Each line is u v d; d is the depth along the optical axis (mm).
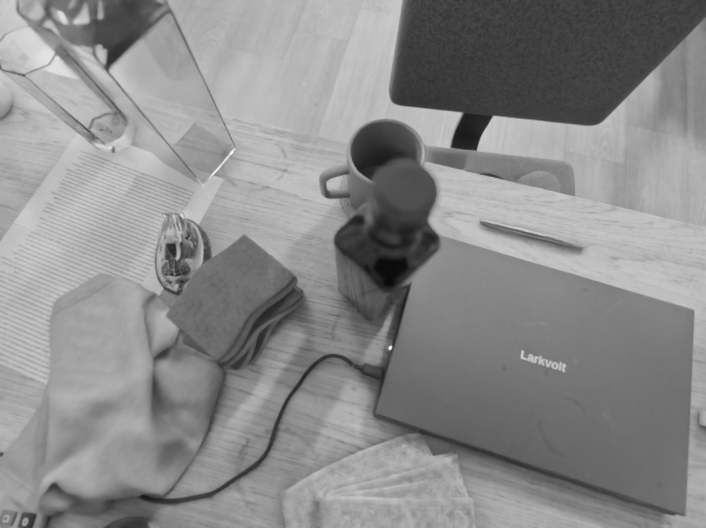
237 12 1490
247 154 475
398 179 171
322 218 452
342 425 386
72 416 353
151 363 374
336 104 1375
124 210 449
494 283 410
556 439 366
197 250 410
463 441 364
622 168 1323
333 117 1358
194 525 358
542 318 400
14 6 1475
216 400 391
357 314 420
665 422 373
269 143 480
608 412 374
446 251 420
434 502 347
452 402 374
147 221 446
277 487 369
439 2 488
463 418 370
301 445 380
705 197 1297
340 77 1410
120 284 411
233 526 359
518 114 657
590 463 361
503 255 420
